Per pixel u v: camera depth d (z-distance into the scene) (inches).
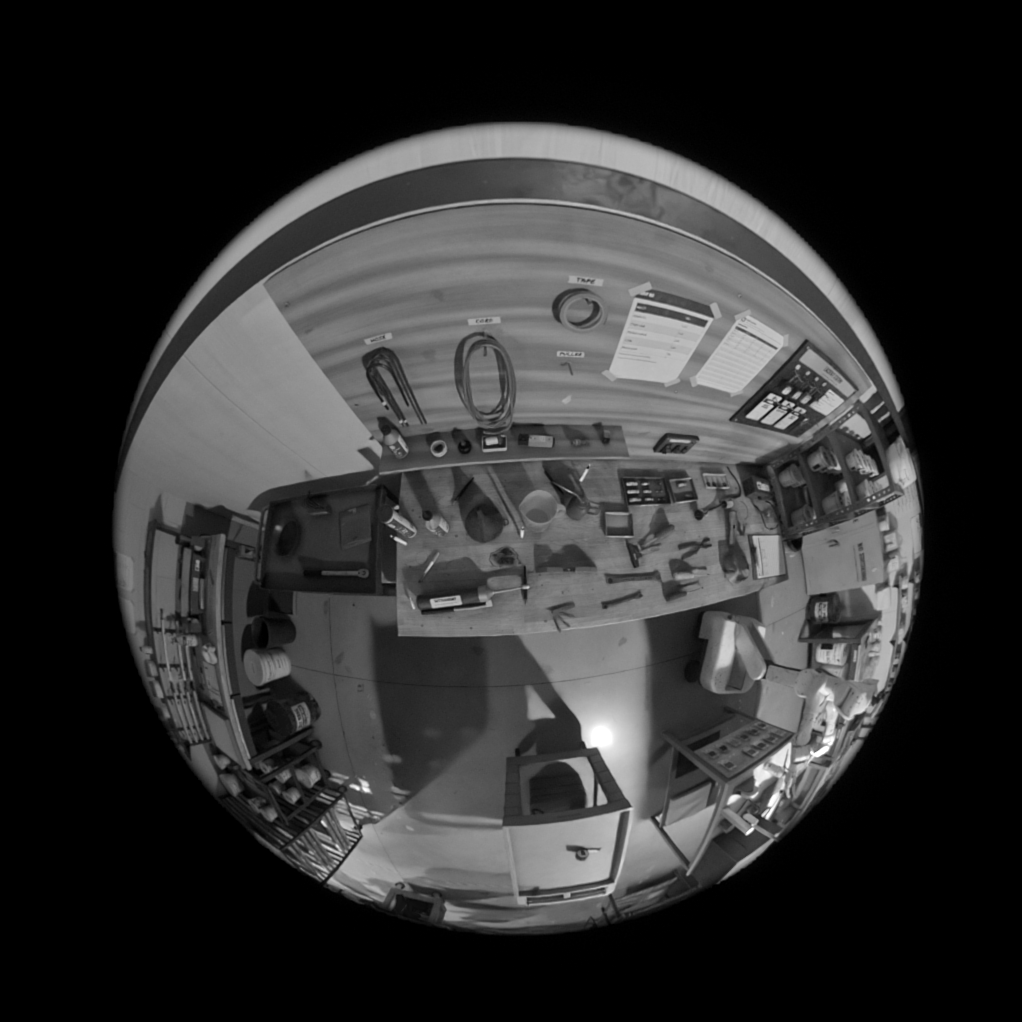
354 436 33.47
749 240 4.25
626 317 16.73
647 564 38.11
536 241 10.68
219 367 12.97
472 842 47.40
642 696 63.33
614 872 22.32
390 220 8.34
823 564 60.50
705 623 62.76
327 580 38.62
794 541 64.64
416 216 7.74
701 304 13.70
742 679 50.75
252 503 48.00
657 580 37.21
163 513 26.23
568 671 65.81
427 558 38.04
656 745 58.47
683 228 5.60
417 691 63.46
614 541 39.00
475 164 3.37
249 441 26.91
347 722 59.04
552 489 41.00
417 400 25.90
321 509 40.07
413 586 36.94
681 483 41.08
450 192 4.80
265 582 37.87
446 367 21.96
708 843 19.65
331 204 3.18
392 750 57.56
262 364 16.23
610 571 37.83
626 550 38.65
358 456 38.89
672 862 36.75
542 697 63.84
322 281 10.07
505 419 28.52
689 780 47.38
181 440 18.09
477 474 41.52
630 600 36.51
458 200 5.32
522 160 3.28
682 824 45.96
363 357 18.57
